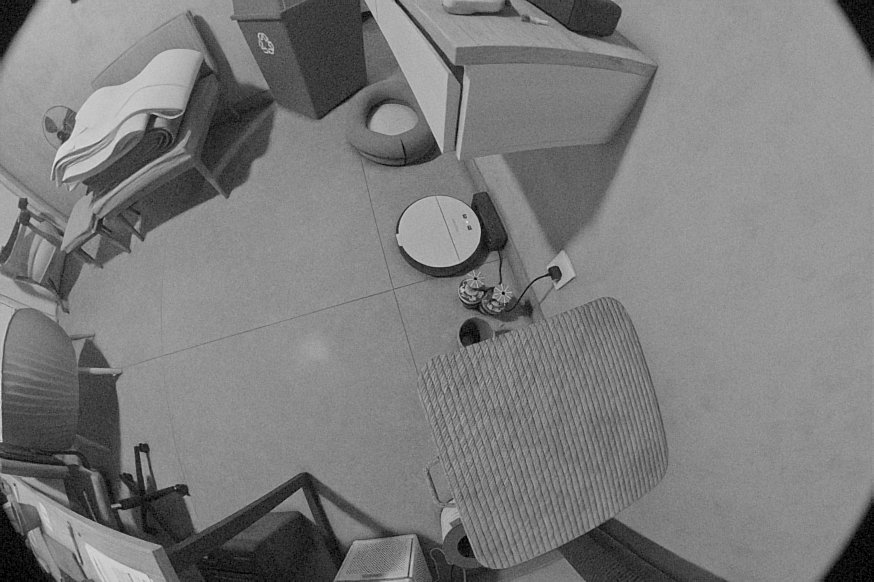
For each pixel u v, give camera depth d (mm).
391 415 935
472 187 1247
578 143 433
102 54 486
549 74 283
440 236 1068
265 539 523
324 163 1283
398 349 1013
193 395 900
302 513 783
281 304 1051
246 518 436
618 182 466
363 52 1283
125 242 1131
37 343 366
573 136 412
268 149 1326
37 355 348
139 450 727
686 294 370
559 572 593
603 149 473
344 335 1022
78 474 309
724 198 256
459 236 1070
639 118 356
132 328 966
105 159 588
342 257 1122
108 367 876
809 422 123
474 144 383
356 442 897
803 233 143
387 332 1031
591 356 443
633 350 446
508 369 436
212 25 825
